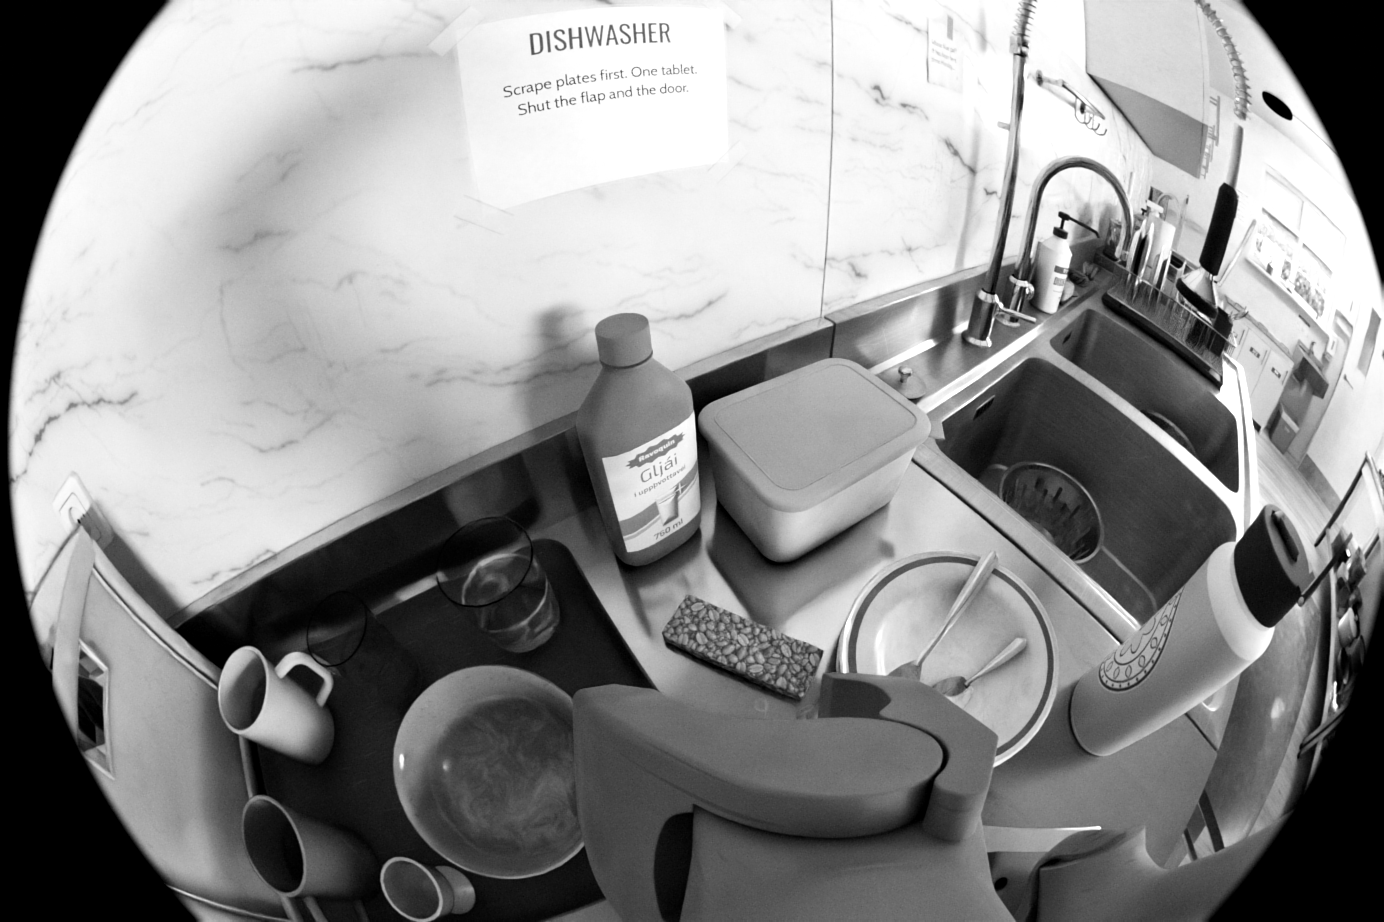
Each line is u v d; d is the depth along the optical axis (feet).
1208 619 0.438
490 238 0.945
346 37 0.445
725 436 1.254
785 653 1.073
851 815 0.204
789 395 1.375
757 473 1.151
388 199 0.746
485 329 1.068
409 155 0.717
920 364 2.061
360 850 0.553
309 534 1.009
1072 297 2.819
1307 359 3.139
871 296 1.845
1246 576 0.367
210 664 0.702
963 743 0.252
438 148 0.747
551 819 0.756
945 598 1.129
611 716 0.344
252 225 0.555
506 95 0.753
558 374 1.266
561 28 0.707
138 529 0.541
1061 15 1.400
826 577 1.284
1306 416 3.767
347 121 0.579
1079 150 2.361
